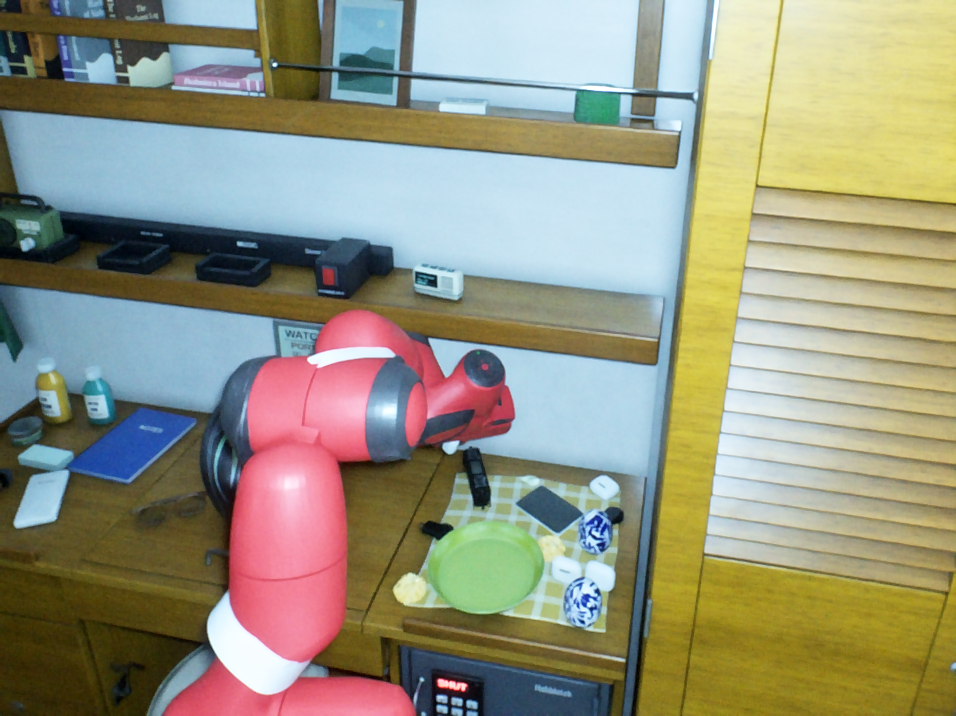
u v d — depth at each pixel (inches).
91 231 63.11
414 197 59.25
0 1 53.05
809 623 38.90
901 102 29.02
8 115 62.81
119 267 58.40
